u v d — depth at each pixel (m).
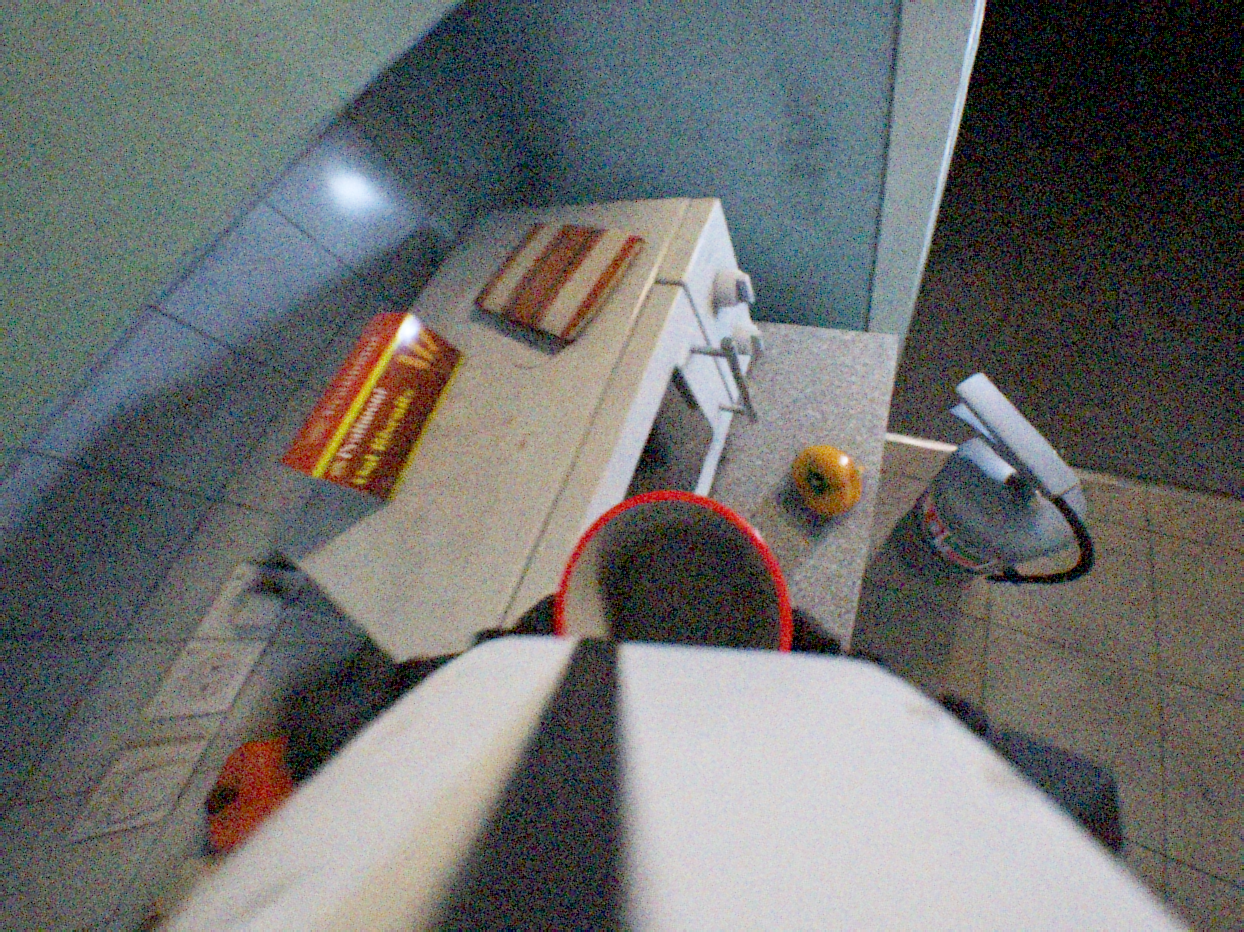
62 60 0.131
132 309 0.157
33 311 0.135
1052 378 1.202
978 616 0.998
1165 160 1.398
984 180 1.653
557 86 0.606
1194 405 1.030
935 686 0.960
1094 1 1.756
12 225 0.128
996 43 2.057
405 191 0.557
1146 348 1.140
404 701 0.063
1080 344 1.217
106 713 0.361
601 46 0.529
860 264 0.685
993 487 0.637
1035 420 1.165
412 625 0.283
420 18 0.237
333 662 0.554
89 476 0.340
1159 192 1.350
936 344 1.392
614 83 0.569
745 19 0.443
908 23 0.380
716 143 0.593
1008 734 0.082
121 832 0.374
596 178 0.743
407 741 0.051
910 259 0.620
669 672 0.074
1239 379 1.015
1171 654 0.828
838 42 0.428
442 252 0.620
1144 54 1.477
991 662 0.943
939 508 0.724
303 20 0.190
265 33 0.178
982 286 1.432
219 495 0.426
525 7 0.518
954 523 0.682
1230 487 0.922
